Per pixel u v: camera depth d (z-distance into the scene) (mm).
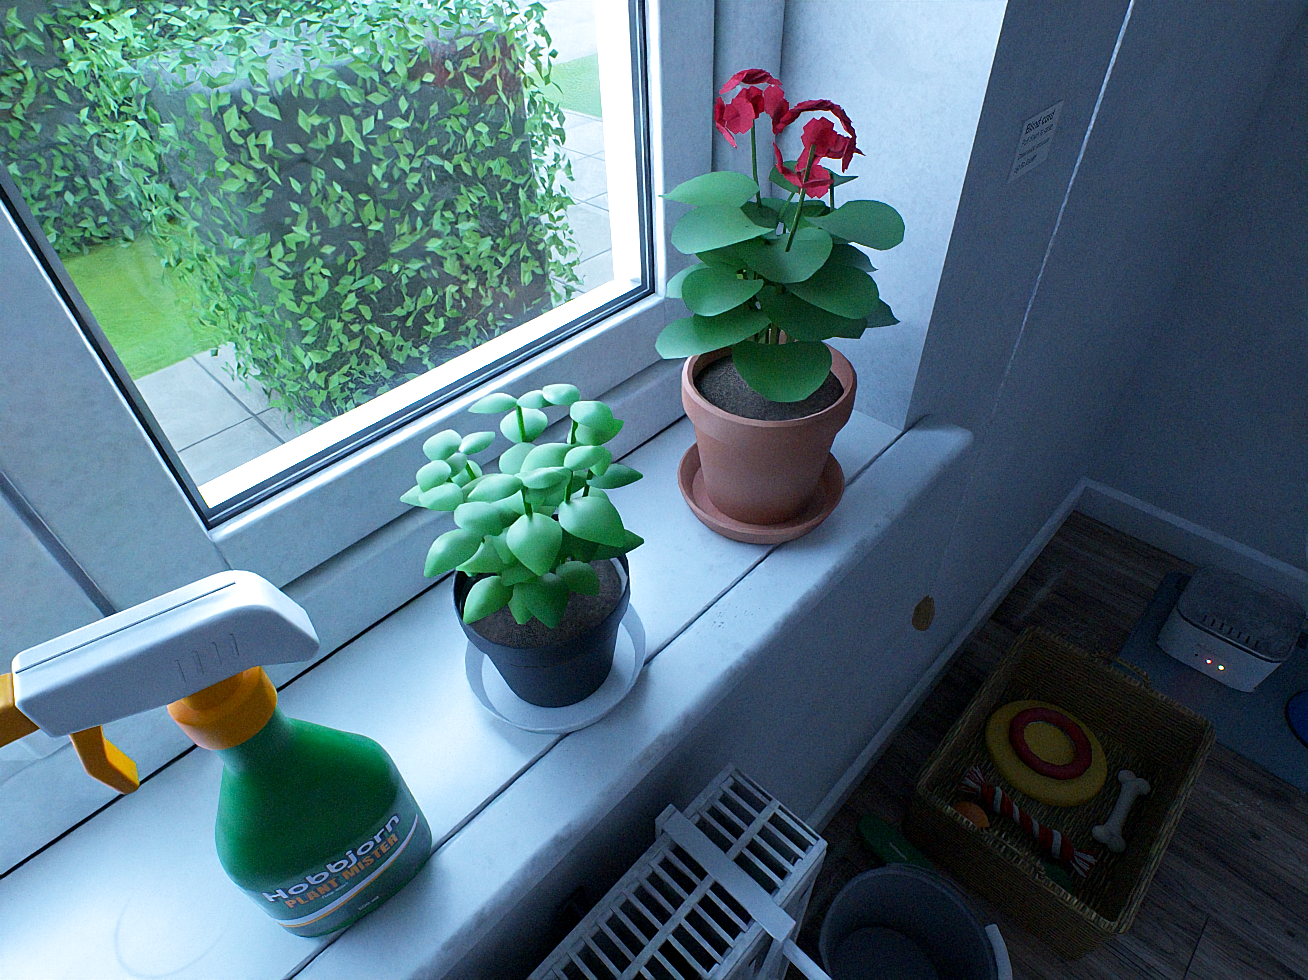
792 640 704
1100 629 1566
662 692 471
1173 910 1165
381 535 505
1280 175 1248
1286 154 1229
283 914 345
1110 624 1574
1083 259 840
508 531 342
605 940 532
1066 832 1254
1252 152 1259
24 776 386
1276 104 1206
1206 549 1647
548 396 384
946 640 1401
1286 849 1224
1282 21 1047
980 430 855
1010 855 1080
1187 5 691
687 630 507
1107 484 1752
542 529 338
